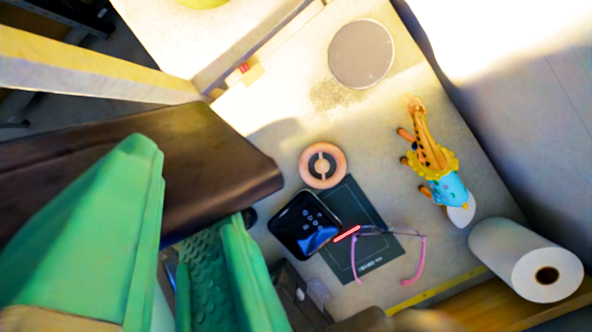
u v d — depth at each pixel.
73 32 1.204
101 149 0.106
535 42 0.227
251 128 0.448
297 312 0.407
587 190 0.281
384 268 0.471
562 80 0.226
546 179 0.332
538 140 0.300
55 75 0.208
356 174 0.439
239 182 0.091
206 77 0.430
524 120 0.300
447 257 0.449
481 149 0.402
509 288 0.411
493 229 0.394
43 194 0.082
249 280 0.067
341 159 0.415
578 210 0.314
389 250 0.458
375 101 0.409
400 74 0.395
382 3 0.377
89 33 1.327
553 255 0.322
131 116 0.136
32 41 0.195
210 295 0.072
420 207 0.436
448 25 0.316
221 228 0.086
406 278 0.469
